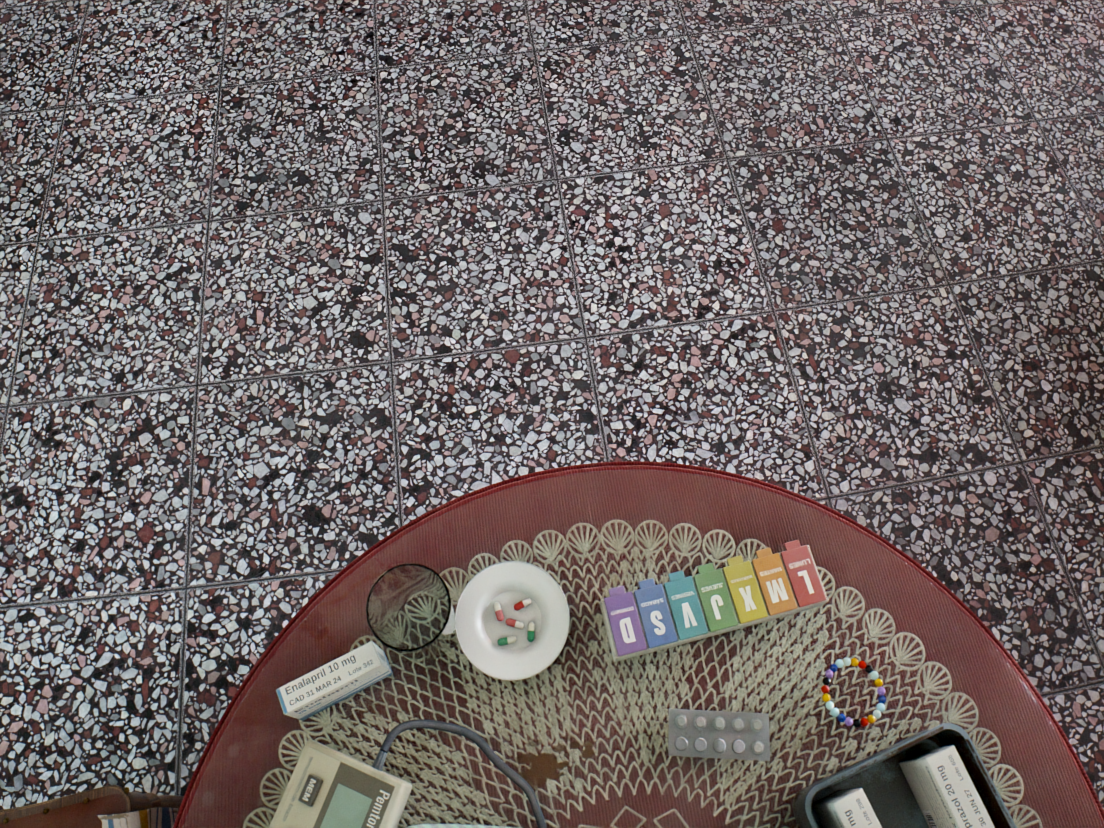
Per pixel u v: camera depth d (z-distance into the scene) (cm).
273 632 160.2
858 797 77.1
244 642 159.2
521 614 93.8
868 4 250.1
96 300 199.2
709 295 199.4
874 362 189.7
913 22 246.2
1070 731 148.9
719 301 198.5
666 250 206.0
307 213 212.2
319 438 181.4
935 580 97.2
